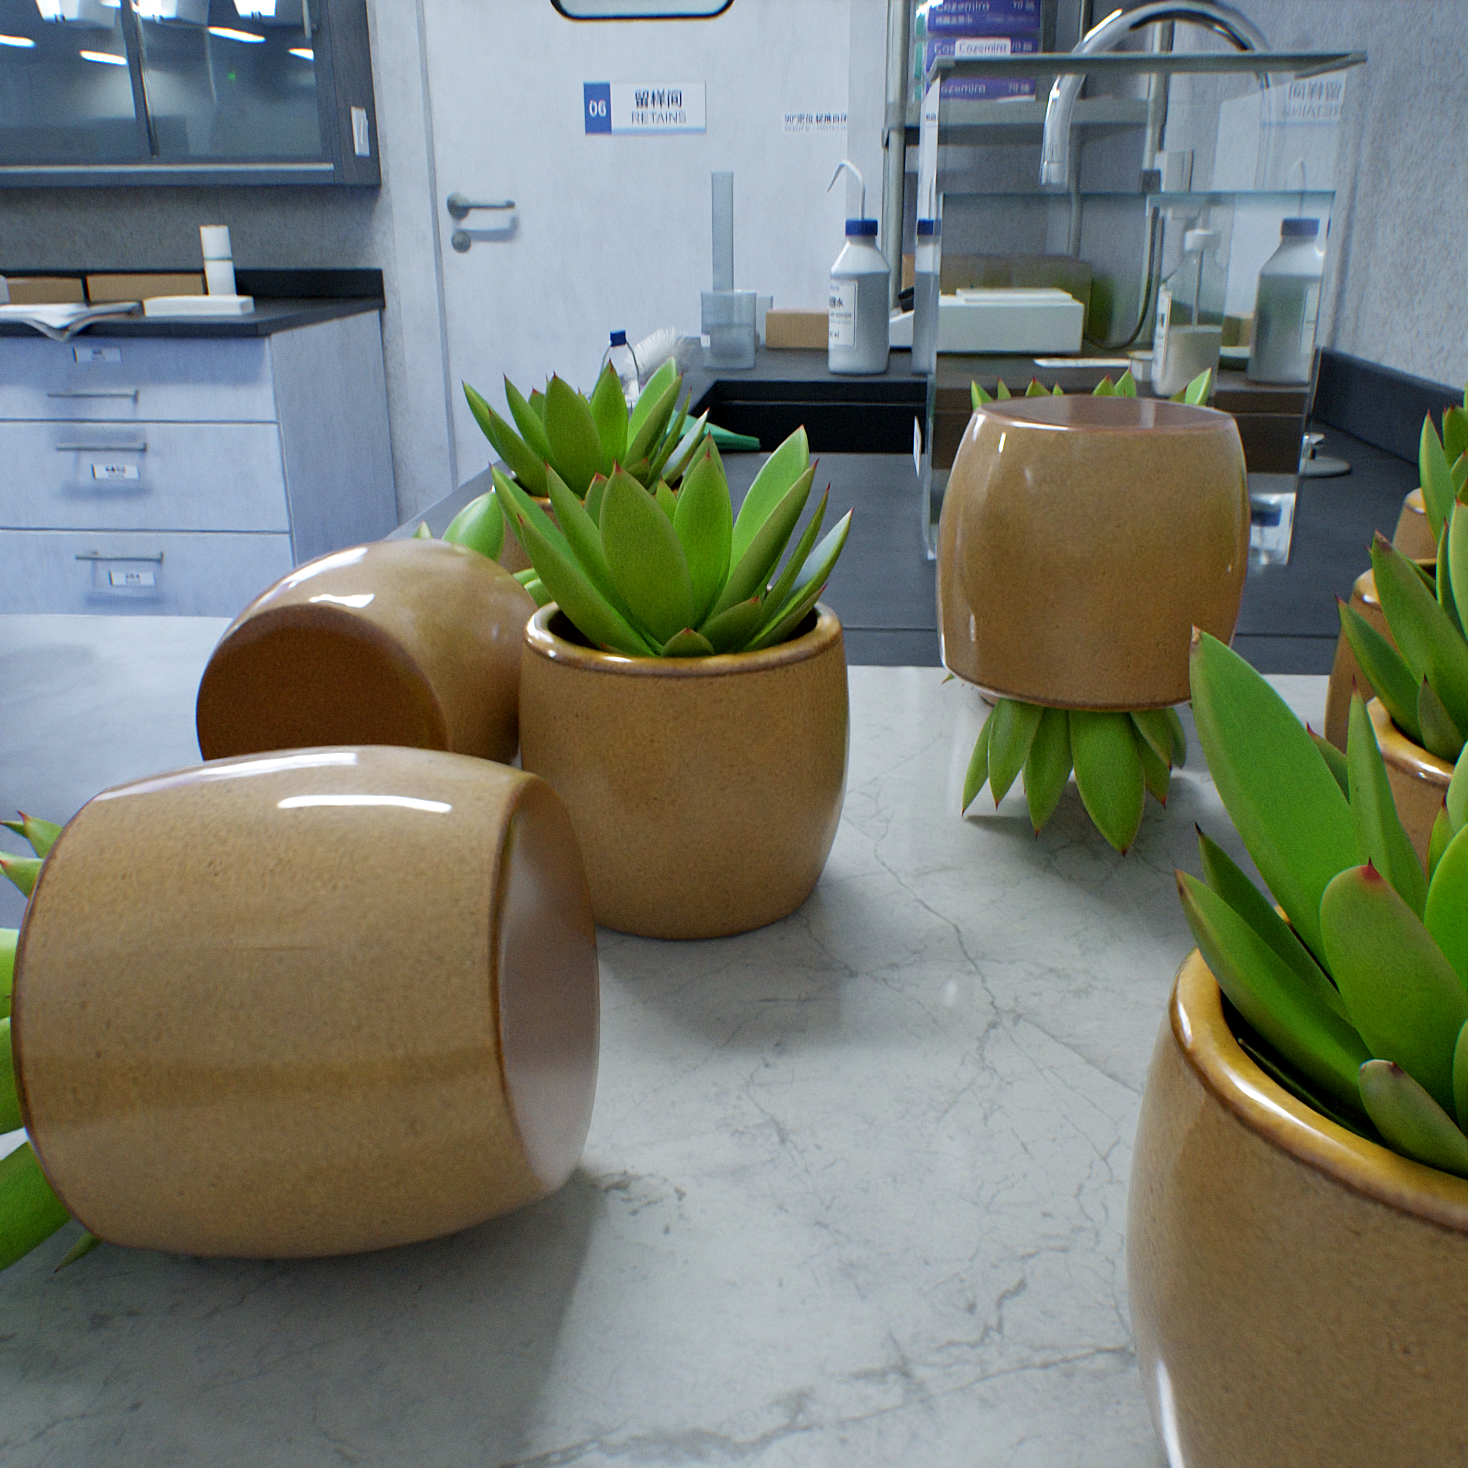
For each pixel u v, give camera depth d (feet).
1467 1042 0.507
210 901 0.746
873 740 1.731
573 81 10.017
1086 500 1.282
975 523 1.352
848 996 1.172
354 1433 0.757
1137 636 1.313
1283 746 0.699
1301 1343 0.574
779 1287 0.858
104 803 0.825
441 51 10.023
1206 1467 0.643
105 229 10.478
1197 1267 0.619
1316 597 2.377
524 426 1.833
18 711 1.875
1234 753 0.683
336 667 1.250
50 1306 0.846
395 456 10.879
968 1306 0.842
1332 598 2.370
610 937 1.269
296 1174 0.742
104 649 2.137
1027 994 1.174
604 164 10.189
